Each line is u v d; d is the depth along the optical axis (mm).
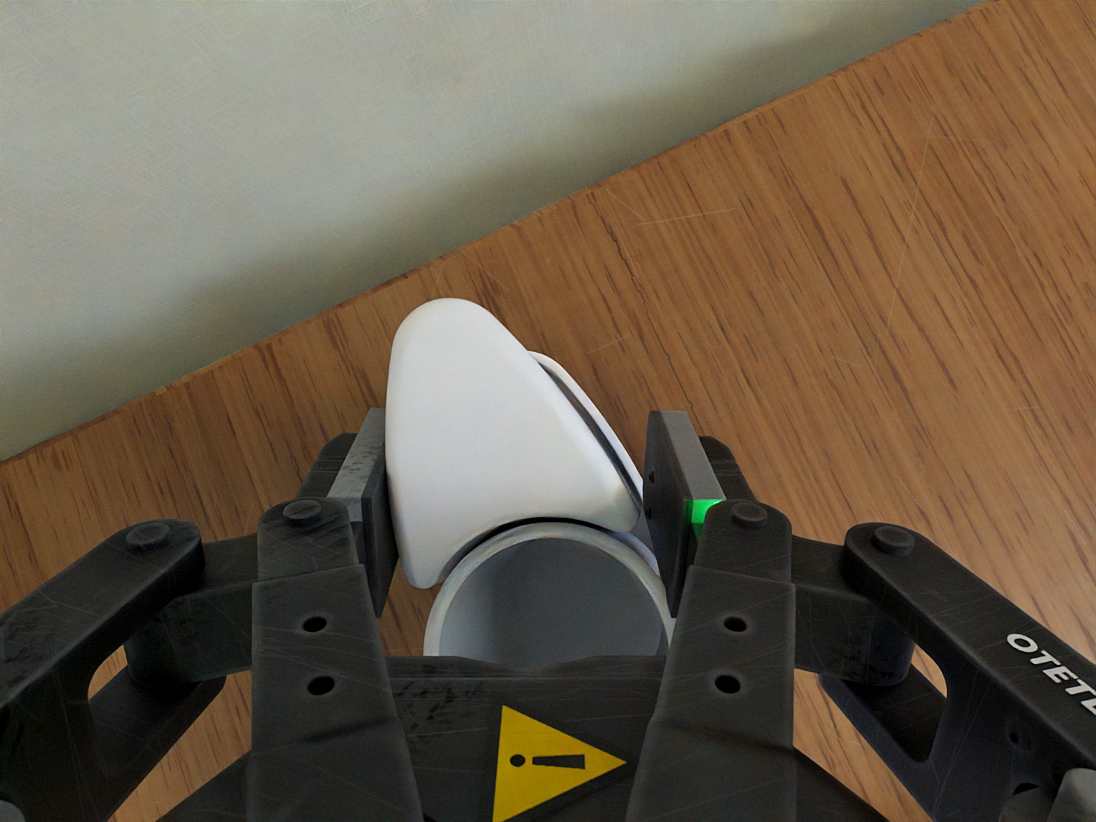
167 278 220
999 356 187
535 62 197
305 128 183
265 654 74
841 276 193
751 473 190
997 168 192
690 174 201
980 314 188
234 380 208
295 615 80
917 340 189
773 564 99
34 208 170
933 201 193
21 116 145
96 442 210
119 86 148
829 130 198
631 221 201
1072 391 184
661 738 63
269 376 207
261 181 196
